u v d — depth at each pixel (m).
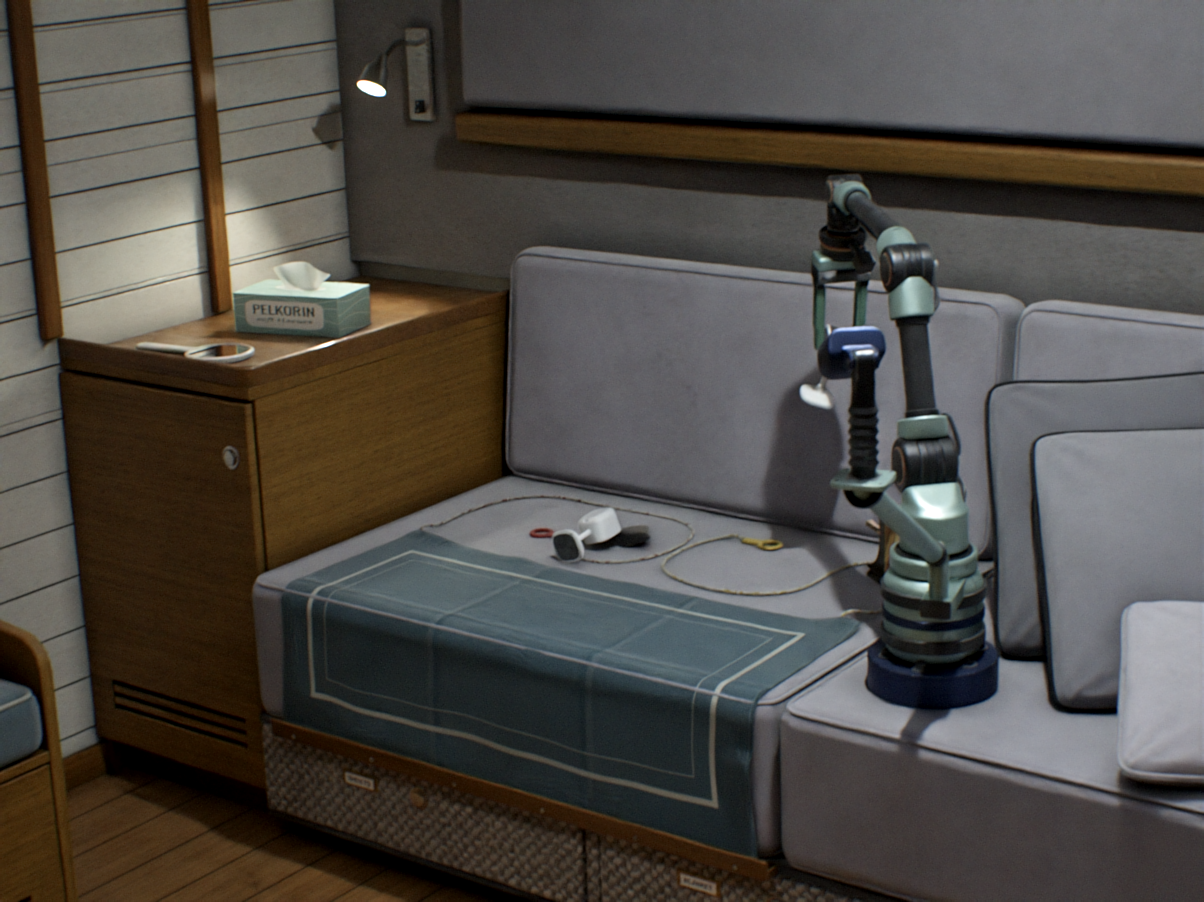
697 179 3.720
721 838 2.997
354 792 3.457
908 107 3.393
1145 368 3.195
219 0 3.896
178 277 3.907
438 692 3.269
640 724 3.042
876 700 2.899
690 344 3.676
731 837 2.986
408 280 4.221
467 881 3.425
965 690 2.856
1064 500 2.913
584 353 3.812
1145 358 3.195
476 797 3.293
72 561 3.796
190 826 3.688
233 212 3.996
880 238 2.937
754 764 2.940
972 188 3.409
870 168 3.450
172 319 3.909
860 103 3.442
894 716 2.845
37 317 3.663
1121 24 3.146
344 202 4.226
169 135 3.844
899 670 2.872
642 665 3.045
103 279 3.768
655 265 3.715
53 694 3.098
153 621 3.713
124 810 3.758
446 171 4.057
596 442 3.825
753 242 3.682
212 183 3.915
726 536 3.566
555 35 3.772
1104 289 3.314
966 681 2.853
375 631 3.321
